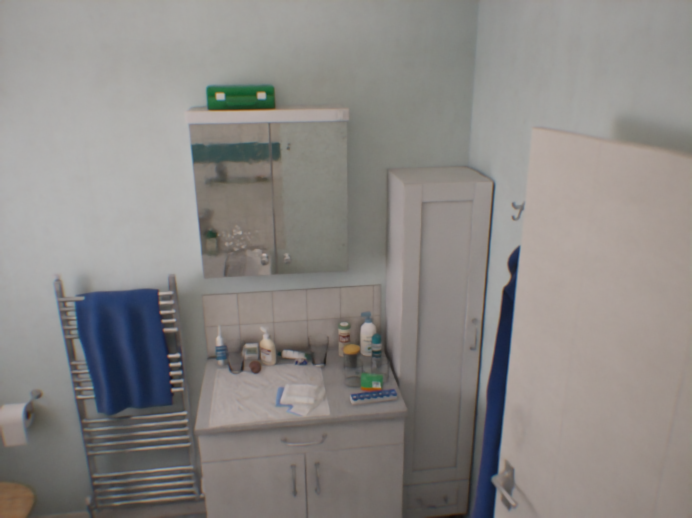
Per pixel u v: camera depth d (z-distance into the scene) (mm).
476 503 2129
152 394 2613
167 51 2255
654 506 1209
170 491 2809
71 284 2506
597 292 1298
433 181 2278
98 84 2259
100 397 2571
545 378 1520
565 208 1370
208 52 2276
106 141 2332
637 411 1224
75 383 2564
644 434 1212
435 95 2456
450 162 2563
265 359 2631
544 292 1483
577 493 1447
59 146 2314
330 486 2412
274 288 2643
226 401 2365
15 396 2641
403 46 2372
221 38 2266
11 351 2567
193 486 2831
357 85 2398
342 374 2559
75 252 2462
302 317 2703
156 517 2947
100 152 2343
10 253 2426
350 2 2289
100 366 2503
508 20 2087
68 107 2271
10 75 2206
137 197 2423
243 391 2433
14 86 2220
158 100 2309
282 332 2714
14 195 2351
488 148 2340
